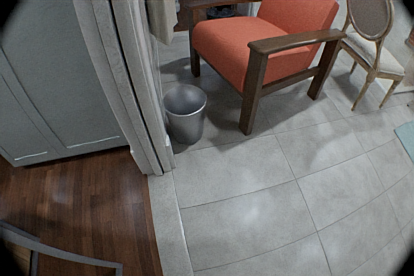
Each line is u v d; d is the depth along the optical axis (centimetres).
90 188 96.2
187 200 94.8
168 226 86.5
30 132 75.2
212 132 118.7
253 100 95.1
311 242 80.0
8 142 74.4
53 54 54.0
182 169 104.7
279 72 102.7
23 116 66.8
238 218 89.4
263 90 102.7
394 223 77.8
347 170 102.2
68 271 67.1
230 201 94.5
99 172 102.2
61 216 84.6
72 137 88.4
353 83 153.1
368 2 78.1
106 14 37.7
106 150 110.9
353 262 70.0
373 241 74.5
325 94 141.2
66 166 103.3
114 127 90.6
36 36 45.7
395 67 97.5
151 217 89.2
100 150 110.6
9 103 58.3
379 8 72.0
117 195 94.9
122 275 70.9
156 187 98.0
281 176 101.9
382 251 69.5
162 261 76.4
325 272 69.7
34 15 39.7
